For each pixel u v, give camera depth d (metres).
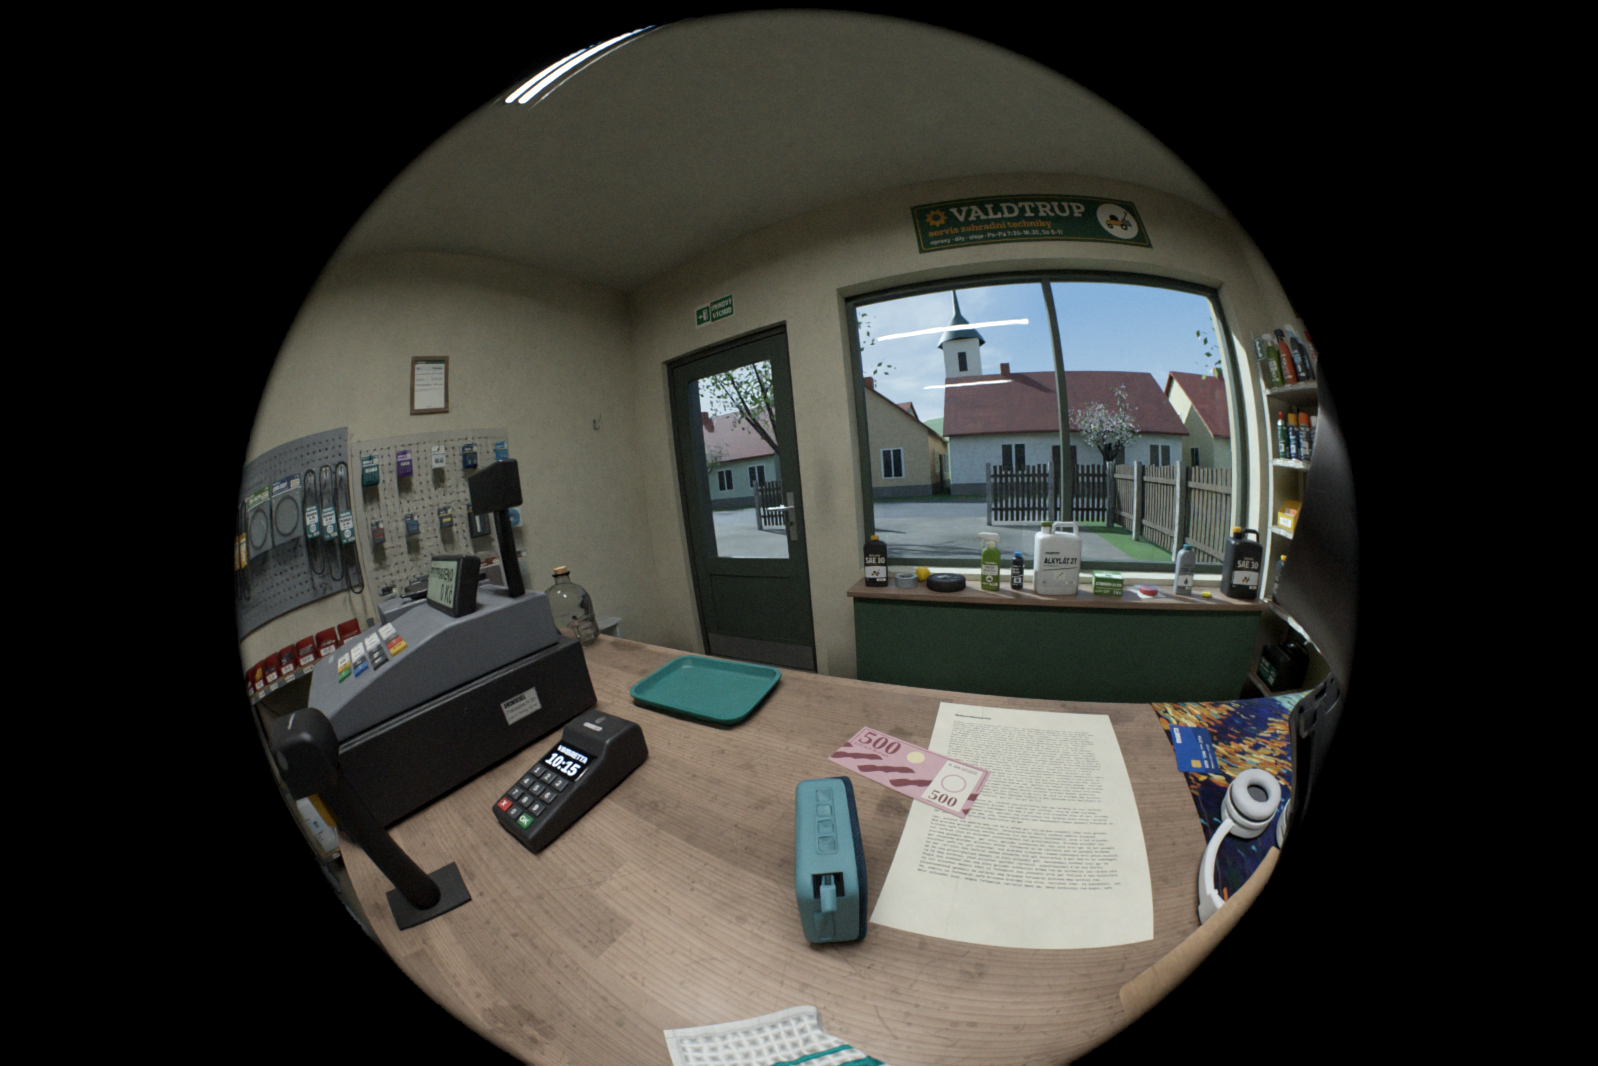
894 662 1.830
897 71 0.583
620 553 2.470
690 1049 0.106
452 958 0.113
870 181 1.372
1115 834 0.215
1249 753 0.208
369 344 0.905
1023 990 0.122
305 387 0.614
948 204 1.334
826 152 1.153
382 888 0.136
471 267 1.274
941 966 0.159
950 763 0.349
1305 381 0.413
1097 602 1.321
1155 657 1.256
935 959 0.165
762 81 0.672
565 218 1.294
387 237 0.639
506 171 0.769
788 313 1.857
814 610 2.242
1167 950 0.087
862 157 1.184
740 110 0.838
